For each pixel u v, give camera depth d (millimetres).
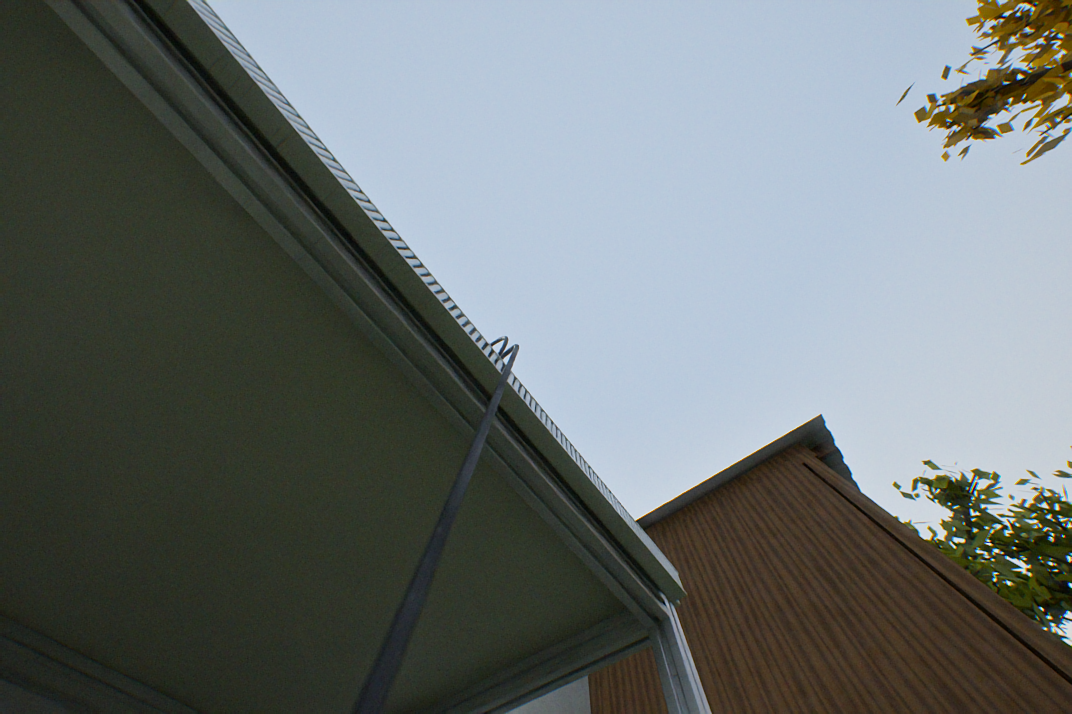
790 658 1607
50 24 305
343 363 428
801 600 1752
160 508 503
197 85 296
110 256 376
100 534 518
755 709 1547
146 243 372
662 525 2679
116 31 274
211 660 633
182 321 404
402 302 389
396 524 525
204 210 362
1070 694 1113
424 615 602
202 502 501
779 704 1512
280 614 592
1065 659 1166
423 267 405
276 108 314
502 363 446
